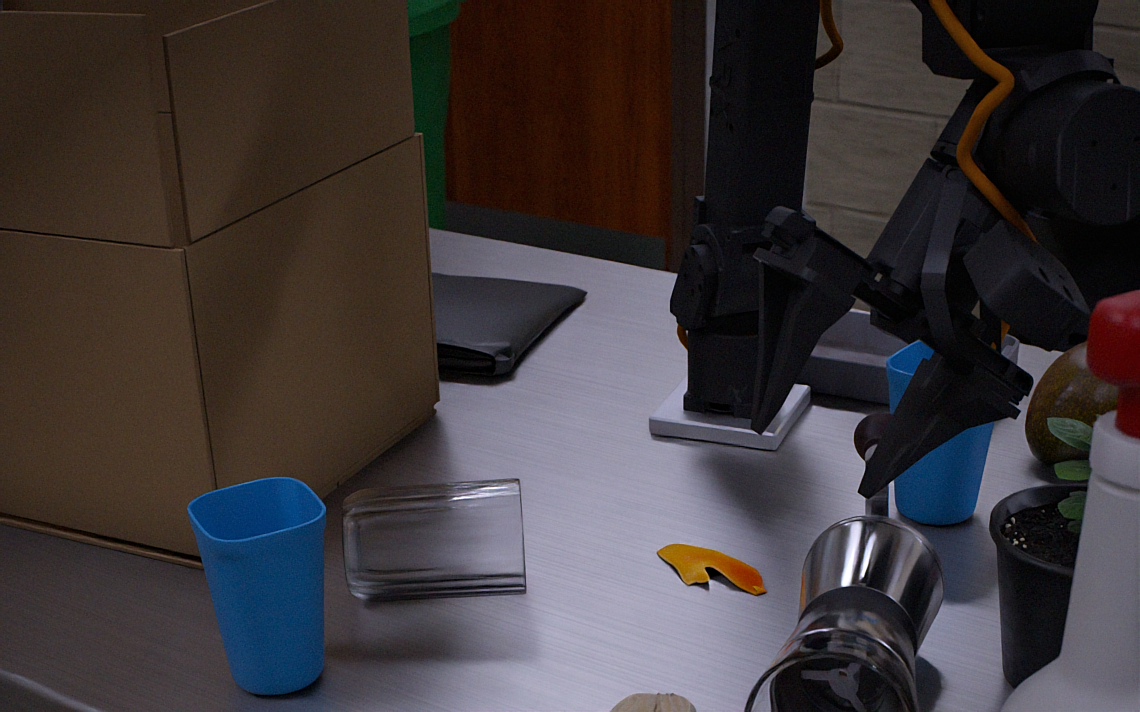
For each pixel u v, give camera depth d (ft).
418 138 3.609
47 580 3.324
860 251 10.755
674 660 3.033
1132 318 1.878
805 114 3.402
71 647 3.104
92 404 3.245
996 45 2.531
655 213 11.467
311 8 3.151
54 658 3.072
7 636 3.142
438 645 3.088
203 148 2.961
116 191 2.963
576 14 11.064
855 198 10.599
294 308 3.334
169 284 3.017
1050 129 2.376
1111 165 2.401
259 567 2.778
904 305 2.635
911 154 10.254
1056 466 2.699
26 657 3.076
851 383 3.974
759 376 2.692
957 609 3.170
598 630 3.124
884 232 2.659
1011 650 2.895
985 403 2.706
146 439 3.229
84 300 3.122
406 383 3.796
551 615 3.173
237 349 3.193
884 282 2.750
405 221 3.638
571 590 3.251
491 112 11.803
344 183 3.393
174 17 3.718
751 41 3.262
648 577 3.290
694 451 3.771
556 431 3.874
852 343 4.261
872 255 2.658
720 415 3.828
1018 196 2.542
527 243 12.163
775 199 3.498
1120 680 2.137
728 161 3.443
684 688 2.955
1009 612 2.857
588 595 3.234
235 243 3.112
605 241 11.790
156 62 3.799
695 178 11.114
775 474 3.667
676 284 3.728
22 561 3.394
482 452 3.785
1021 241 2.439
